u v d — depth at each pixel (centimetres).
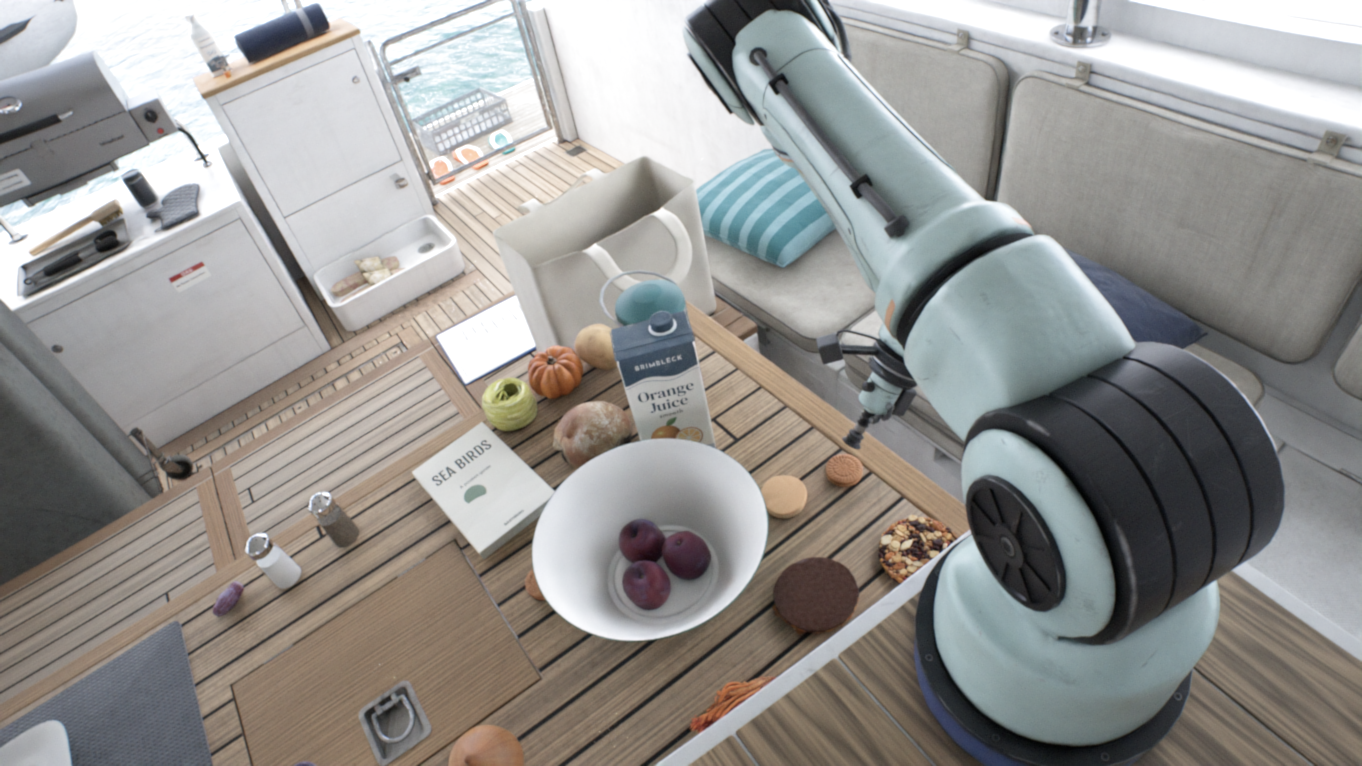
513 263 139.2
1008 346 33.7
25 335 164.4
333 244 269.6
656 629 75.9
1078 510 29.3
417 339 249.1
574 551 82.3
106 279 198.0
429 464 100.5
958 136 156.5
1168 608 30.9
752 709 49.2
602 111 305.1
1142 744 39.6
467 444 102.2
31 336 168.0
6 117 180.4
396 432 152.8
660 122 271.0
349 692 79.3
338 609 87.5
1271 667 44.7
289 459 152.1
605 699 75.1
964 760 44.4
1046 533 30.6
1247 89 112.3
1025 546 32.4
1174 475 29.0
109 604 131.1
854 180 41.4
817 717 47.9
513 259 137.9
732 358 108.4
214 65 224.4
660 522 87.5
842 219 43.7
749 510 79.7
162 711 80.1
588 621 73.6
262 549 85.6
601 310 145.8
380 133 259.7
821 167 44.8
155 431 227.7
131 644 87.8
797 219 164.4
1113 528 28.5
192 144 237.9
